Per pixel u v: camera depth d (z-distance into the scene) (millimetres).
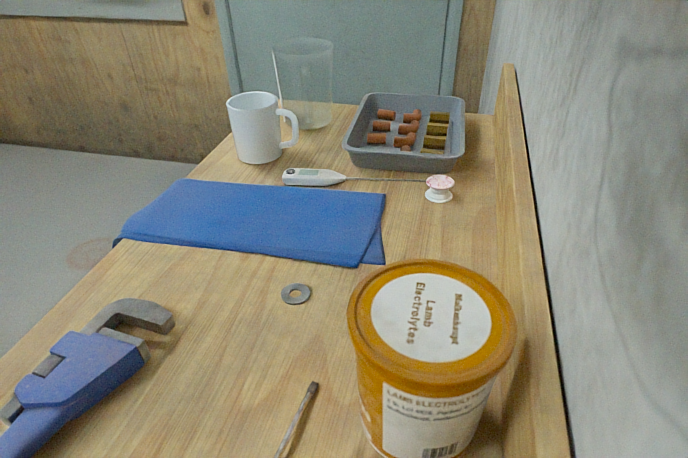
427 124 806
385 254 564
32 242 2084
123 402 409
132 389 419
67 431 388
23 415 375
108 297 515
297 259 560
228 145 813
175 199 666
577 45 395
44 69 2493
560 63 456
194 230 607
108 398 412
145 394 415
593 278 279
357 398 407
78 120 2651
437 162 695
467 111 2070
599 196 288
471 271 346
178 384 422
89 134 2695
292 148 798
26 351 457
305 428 385
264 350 451
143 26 2202
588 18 371
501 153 660
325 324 476
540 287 371
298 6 1975
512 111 655
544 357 317
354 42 2009
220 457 367
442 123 808
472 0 1800
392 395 299
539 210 463
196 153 2588
